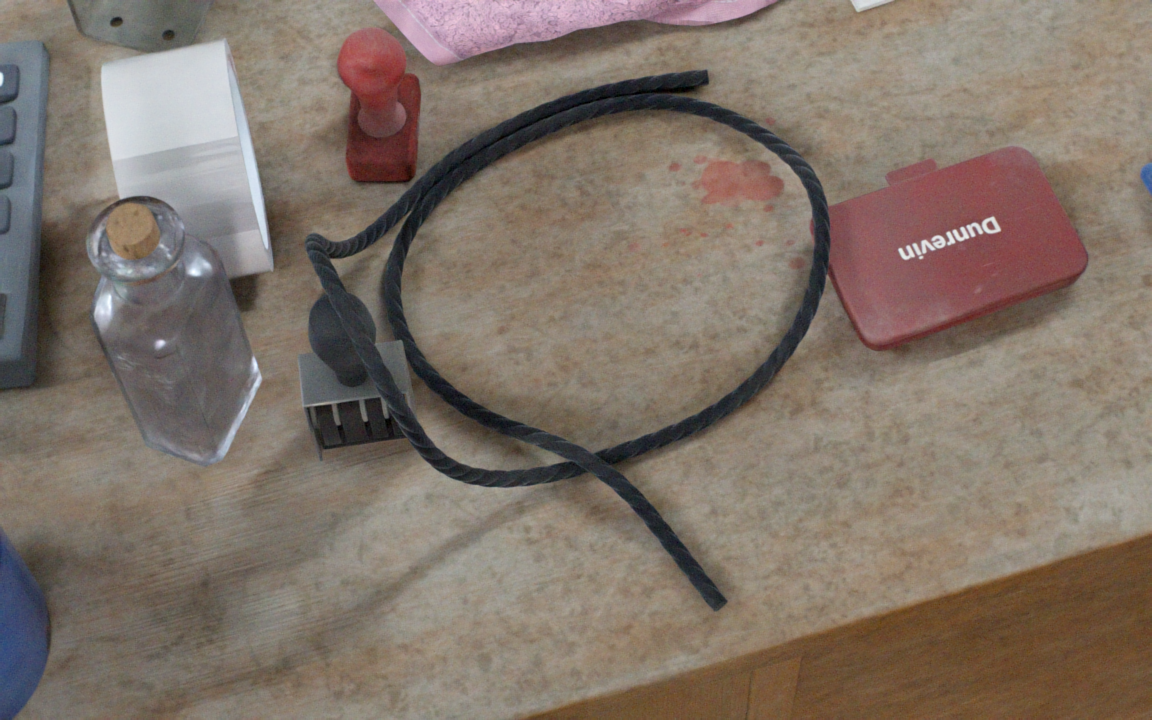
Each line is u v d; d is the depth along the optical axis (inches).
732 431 34.76
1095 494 34.08
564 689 32.90
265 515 34.32
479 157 36.87
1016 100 37.43
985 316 35.56
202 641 33.40
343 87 37.93
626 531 34.04
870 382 35.08
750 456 34.55
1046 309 35.58
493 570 33.81
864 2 38.29
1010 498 34.09
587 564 33.81
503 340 35.61
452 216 36.69
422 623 33.44
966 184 35.97
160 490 34.57
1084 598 37.20
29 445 34.98
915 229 35.61
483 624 33.41
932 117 37.31
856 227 35.66
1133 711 44.81
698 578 33.37
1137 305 35.57
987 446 34.51
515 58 38.09
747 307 35.75
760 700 36.54
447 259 36.32
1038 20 38.18
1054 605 37.03
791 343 35.00
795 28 38.22
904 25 38.19
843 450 34.55
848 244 35.52
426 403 35.13
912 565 33.64
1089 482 34.17
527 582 33.70
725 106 37.52
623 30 38.30
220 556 34.03
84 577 33.92
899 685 38.36
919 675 38.19
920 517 34.00
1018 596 36.04
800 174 36.12
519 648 33.22
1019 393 34.91
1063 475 34.24
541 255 36.30
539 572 33.77
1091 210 36.40
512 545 33.99
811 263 36.09
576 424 34.89
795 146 37.12
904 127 37.24
